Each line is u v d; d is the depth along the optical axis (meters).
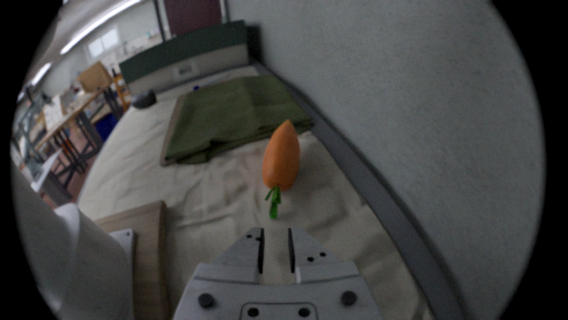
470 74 0.072
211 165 0.249
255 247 0.099
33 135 0.752
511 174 0.054
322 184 0.211
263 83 0.422
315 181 0.215
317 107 0.363
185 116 0.325
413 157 0.166
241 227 0.181
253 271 0.078
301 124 0.296
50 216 0.060
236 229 0.179
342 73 0.244
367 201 0.189
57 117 0.946
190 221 0.188
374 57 0.171
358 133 0.258
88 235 0.091
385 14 0.124
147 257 0.142
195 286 0.058
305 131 0.286
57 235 0.061
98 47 3.184
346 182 0.210
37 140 0.833
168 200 0.211
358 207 0.184
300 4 0.261
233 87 0.414
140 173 0.253
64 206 0.097
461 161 0.106
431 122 0.130
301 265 0.085
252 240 0.106
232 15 1.067
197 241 0.171
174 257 0.157
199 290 0.057
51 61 1.741
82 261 0.070
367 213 0.178
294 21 0.311
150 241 0.155
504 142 0.058
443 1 0.059
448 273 0.122
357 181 0.210
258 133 0.279
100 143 1.132
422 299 0.102
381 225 0.166
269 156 0.196
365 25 0.159
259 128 0.284
